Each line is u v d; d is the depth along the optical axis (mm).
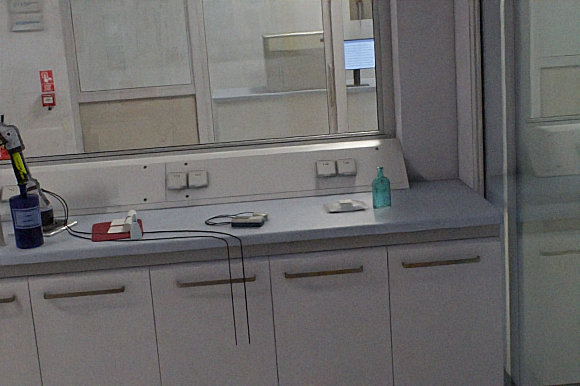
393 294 3471
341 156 4014
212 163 3996
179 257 3393
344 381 3535
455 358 3545
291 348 3491
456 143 4027
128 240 3373
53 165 4033
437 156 4034
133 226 3388
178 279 3403
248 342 3475
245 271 3413
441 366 3548
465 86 3810
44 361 3438
